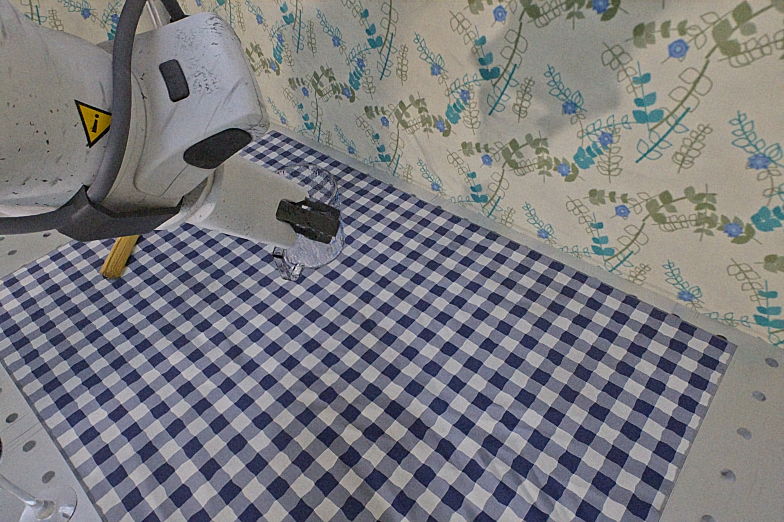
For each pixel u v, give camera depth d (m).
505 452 0.473
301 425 0.507
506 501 0.441
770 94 0.415
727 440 0.469
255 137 0.243
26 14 0.846
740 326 0.555
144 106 0.224
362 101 0.767
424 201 0.765
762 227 0.479
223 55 0.231
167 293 0.656
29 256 0.730
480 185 0.700
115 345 0.598
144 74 0.230
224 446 0.495
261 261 0.689
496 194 0.690
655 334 0.560
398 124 0.742
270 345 0.583
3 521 0.457
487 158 0.663
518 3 0.515
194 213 0.282
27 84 0.173
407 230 0.718
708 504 0.430
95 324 0.624
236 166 0.286
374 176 0.824
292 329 0.598
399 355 0.561
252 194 0.300
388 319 0.600
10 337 0.617
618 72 0.487
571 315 0.587
